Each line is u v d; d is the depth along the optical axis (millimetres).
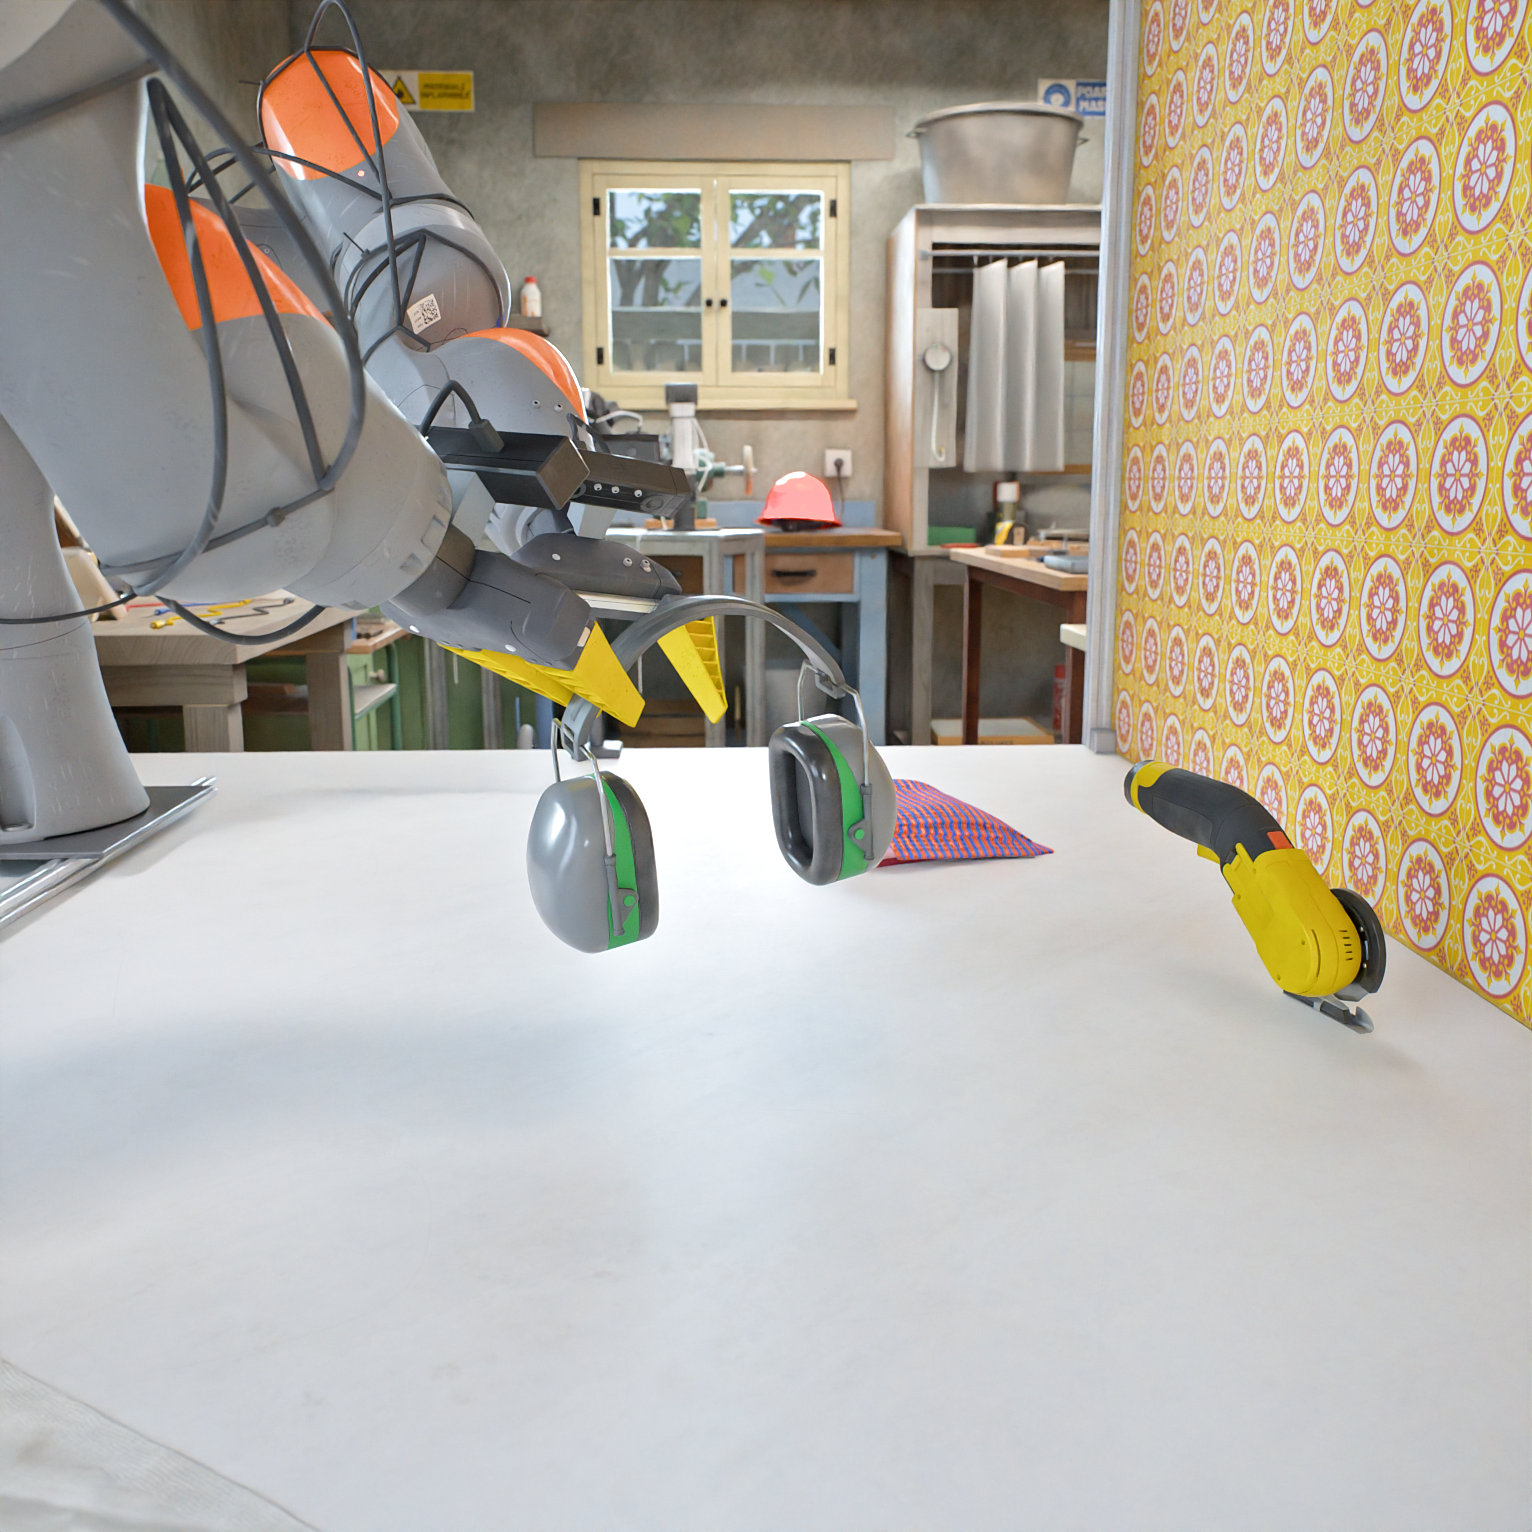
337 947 1086
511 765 1786
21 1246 660
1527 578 916
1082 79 4899
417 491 700
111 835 1321
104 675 1982
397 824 1477
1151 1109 802
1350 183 1164
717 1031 917
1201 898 1208
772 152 4880
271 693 3055
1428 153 1037
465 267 1212
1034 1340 586
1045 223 4382
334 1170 733
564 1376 563
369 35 4748
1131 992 985
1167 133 1628
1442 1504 491
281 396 607
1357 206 1152
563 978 1016
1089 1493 497
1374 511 1128
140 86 523
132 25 363
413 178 1254
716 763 1795
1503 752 946
